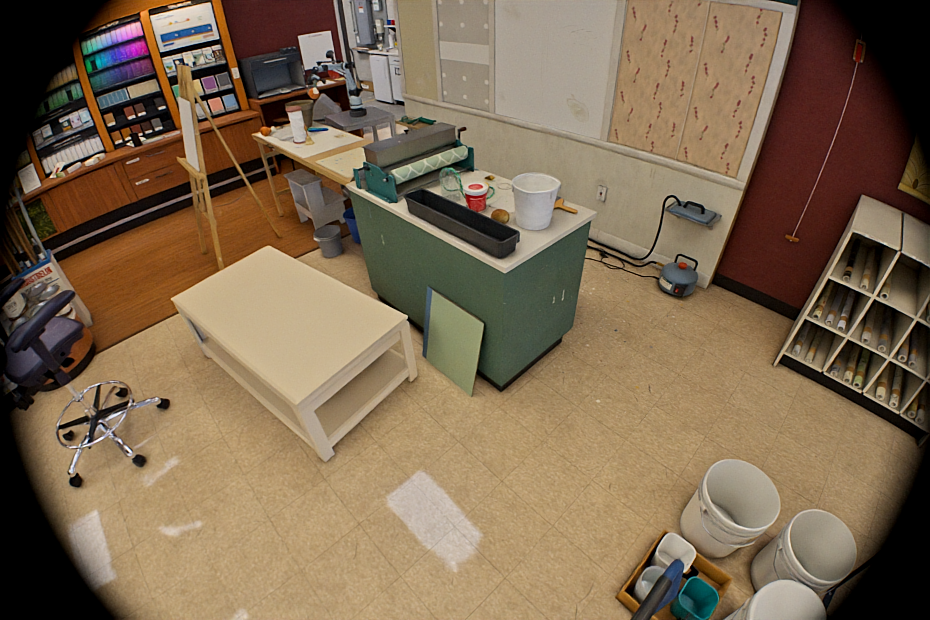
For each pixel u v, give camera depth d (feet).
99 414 6.559
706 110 8.021
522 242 6.212
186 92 8.921
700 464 6.416
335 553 5.561
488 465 6.585
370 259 9.023
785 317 9.025
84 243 12.528
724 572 4.834
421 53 13.136
